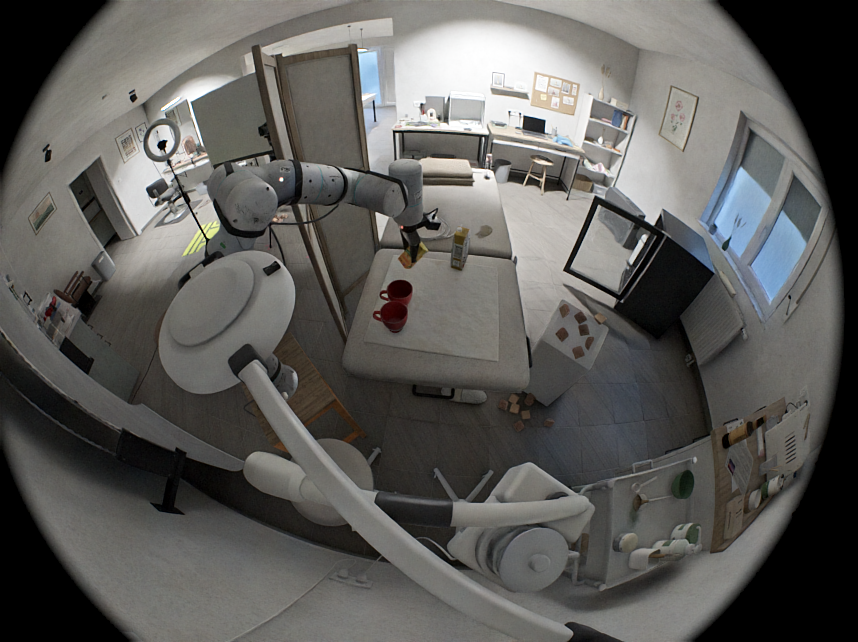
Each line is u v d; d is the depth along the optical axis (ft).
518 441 4.444
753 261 2.644
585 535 1.958
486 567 1.064
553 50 6.095
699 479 1.476
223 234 1.310
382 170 11.554
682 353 5.157
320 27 6.344
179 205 12.198
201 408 4.783
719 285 3.703
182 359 0.759
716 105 2.145
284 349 3.346
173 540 1.191
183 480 3.463
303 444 0.588
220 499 3.573
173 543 1.138
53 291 4.257
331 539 3.390
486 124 9.536
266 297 0.941
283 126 2.577
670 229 4.203
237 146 7.316
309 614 1.073
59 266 4.719
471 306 3.531
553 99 7.844
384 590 1.952
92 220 8.941
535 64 6.851
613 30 3.831
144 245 9.806
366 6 5.647
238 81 5.298
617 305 6.078
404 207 2.369
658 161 6.001
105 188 7.452
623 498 1.610
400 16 6.043
